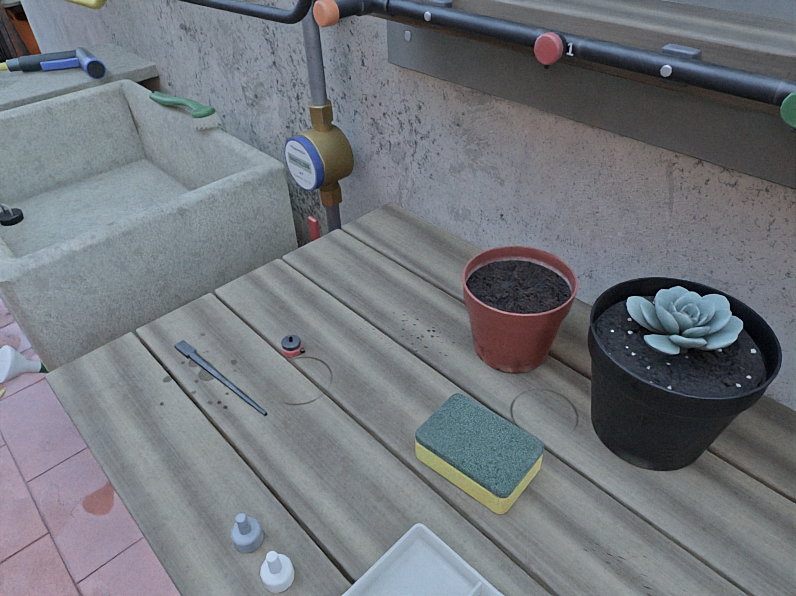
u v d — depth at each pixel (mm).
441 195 802
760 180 489
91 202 1224
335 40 820
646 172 562
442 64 677
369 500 485
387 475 503
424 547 449
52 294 773
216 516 478
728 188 511
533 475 490
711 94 403
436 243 777
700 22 416
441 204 810
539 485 490
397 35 709
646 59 406
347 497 488
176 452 529
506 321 528
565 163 627
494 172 708
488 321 540
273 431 544
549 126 620
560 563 439
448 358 611
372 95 816
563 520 465
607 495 481
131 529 1119
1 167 1178
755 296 537
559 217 665
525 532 459
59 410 1358
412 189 845
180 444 536
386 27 733
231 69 1082
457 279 715
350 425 547
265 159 947
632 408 450
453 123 723
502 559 443
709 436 454
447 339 633
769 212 495
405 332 644
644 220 587
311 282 720
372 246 781
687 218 552
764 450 510
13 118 1154
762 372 441
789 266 503
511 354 565
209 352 630
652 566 435
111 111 1274
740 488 482
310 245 784
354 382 588
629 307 474
